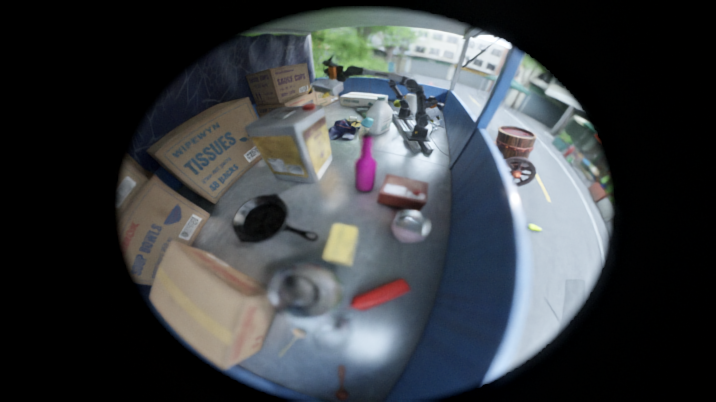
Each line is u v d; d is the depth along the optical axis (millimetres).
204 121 367
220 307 211
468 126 593
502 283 198
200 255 345
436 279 451
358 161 513
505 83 270
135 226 199
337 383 217
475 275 289
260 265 458
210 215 556
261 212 577
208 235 502
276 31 461
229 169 610
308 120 440
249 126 419
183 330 137
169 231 348
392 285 403
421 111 689
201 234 501
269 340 300
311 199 626
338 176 704
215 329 172
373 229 557
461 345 178
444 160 810
